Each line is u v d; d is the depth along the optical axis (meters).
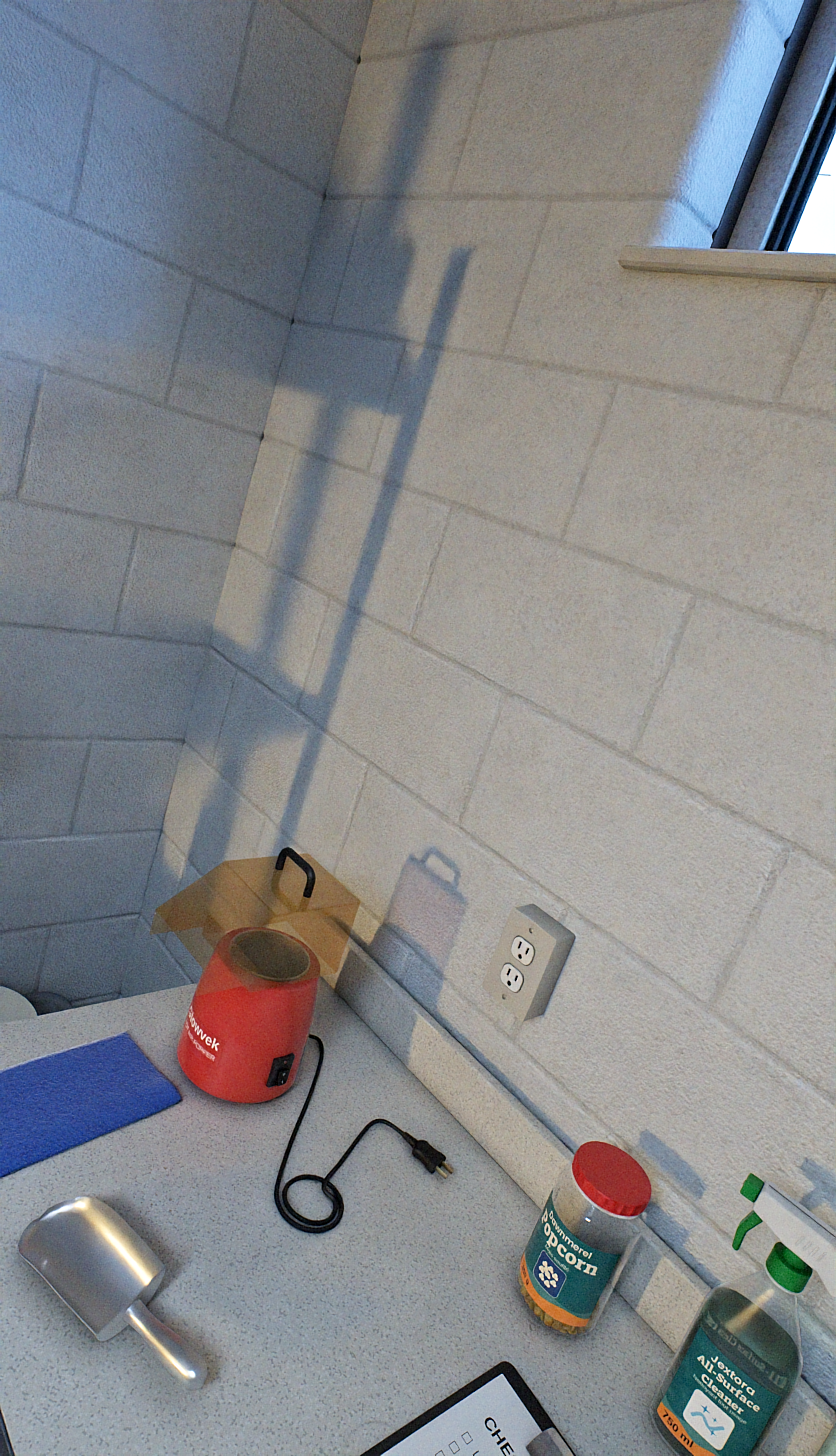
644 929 0.958
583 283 1.044
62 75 1.128
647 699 0.966
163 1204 0.850
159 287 1.311
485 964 1.120
